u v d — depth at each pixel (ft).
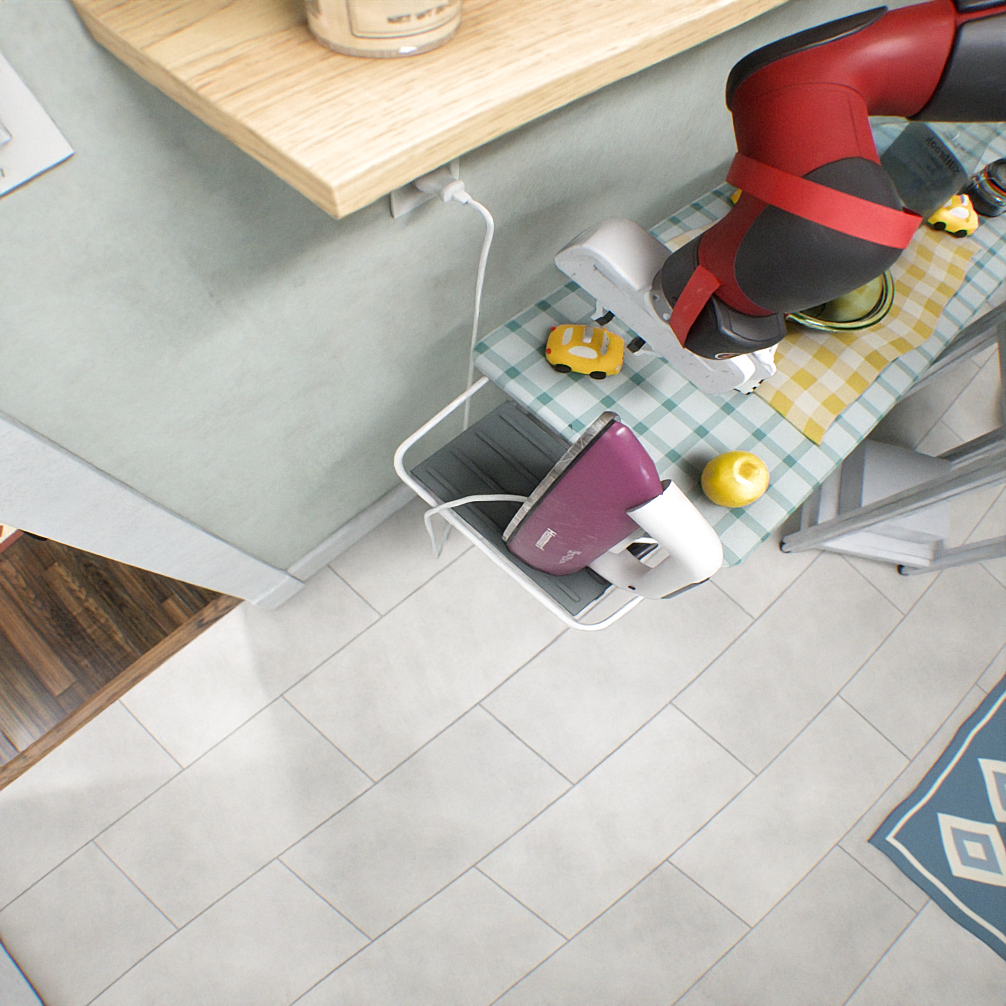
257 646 4.803
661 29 0.875
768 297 1.334
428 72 0.808
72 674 4.623
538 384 2.328
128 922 4.101
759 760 4.754
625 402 2.328
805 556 5.267
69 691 4.582
